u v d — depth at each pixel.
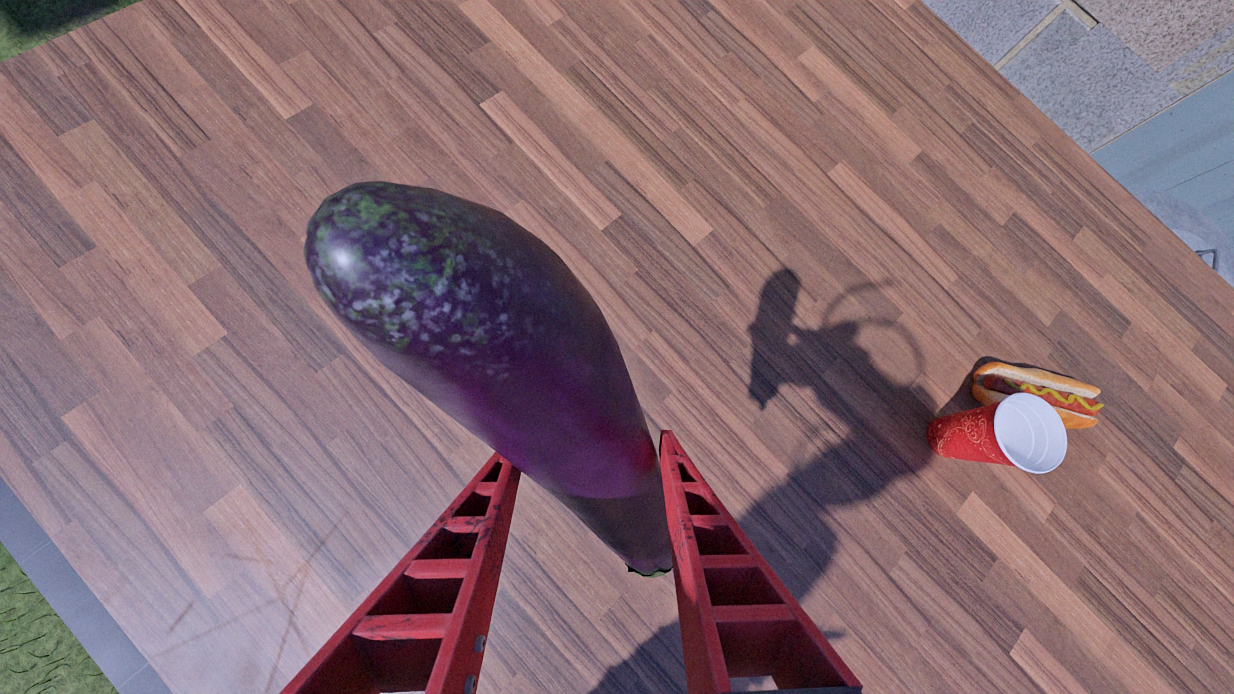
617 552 0.183
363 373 0.457
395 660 0.092
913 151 0.633
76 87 0.481
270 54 0.523
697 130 0.587
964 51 0.694
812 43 0.651
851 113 0.632
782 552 0.478
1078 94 0.827
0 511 0.390
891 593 0.485
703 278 0.539
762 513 0.484
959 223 0.615
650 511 0.163
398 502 0.435
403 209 0.064
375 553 0.422
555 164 0.544
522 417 0.096
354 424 0.445
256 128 0.500
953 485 0.525
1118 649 0.508
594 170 0.550
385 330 0.066
